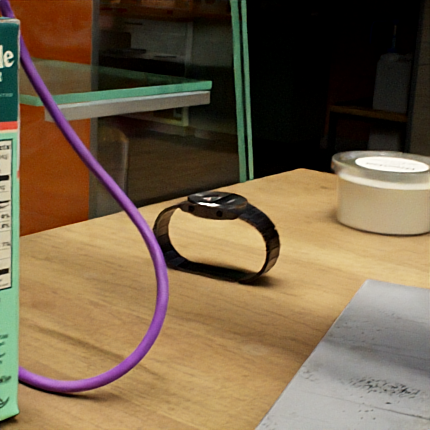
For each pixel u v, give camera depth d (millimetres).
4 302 378
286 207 804
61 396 422
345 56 6137
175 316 530
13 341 385
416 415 394
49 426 394
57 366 454
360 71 6088
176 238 690
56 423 397
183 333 505
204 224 734
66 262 619
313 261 650
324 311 551
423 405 404
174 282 589
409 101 4435
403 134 4810
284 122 5987
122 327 509
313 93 6116
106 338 492
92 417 404
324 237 714
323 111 6272
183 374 453
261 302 561
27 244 655
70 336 493
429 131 4401
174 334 503
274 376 456
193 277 601
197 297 564
